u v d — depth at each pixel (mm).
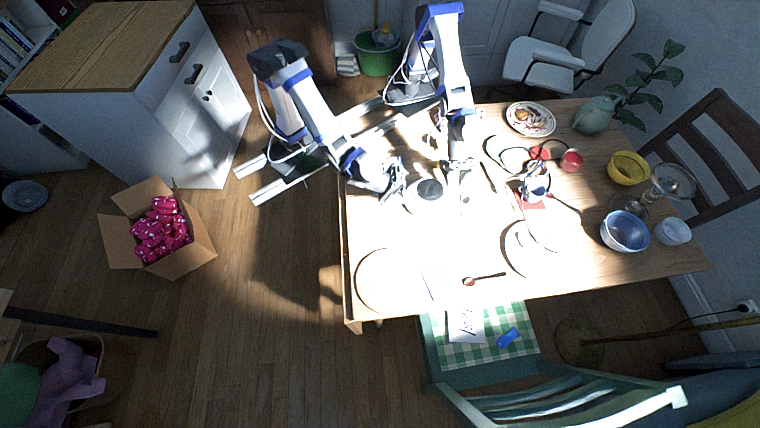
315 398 1276
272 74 565
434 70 1229
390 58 2294
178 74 1417
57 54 1266
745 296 1214
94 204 1762
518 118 1099
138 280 1529
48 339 1191
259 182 1860
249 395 1277
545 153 1023
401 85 1159
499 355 967
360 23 2334
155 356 1347
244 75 2131
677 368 1240
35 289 1490
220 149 1797
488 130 1090
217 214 1739
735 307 1256
